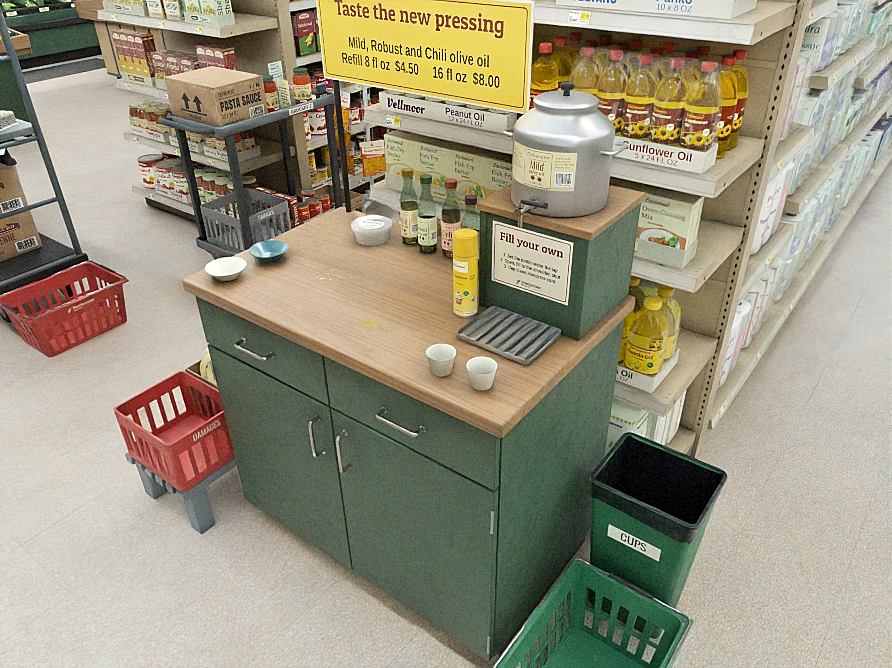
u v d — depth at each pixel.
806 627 1.954
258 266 1.882
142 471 2.271
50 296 3.606
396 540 1.788
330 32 1.881
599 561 1.899
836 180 3.414
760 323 2.901
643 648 1.840
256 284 1.798
